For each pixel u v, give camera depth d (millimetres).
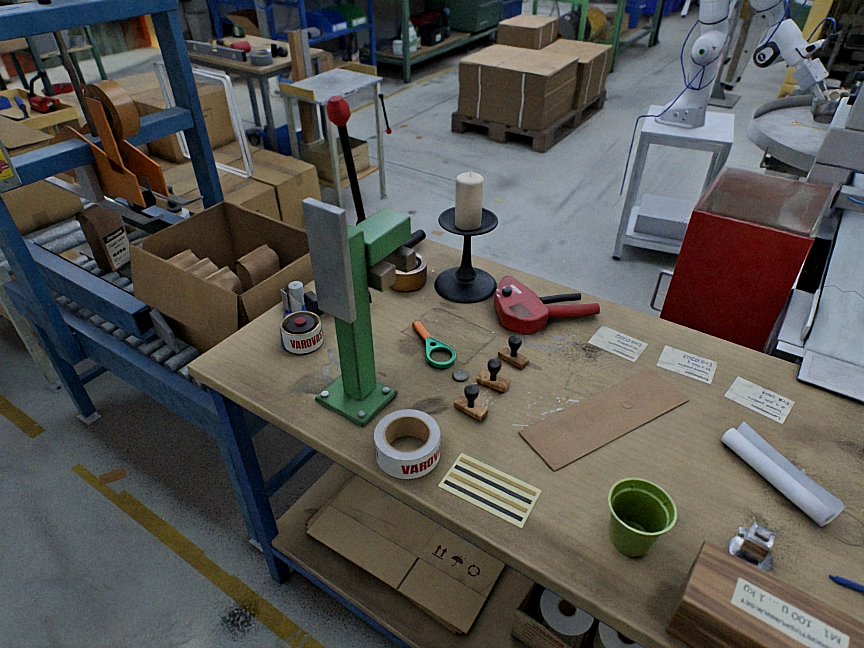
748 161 4123
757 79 5634
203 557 1786
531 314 1258
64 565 1770
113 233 1849
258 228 1650
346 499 1665
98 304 1656
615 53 5719
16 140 2019
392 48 5816
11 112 2707
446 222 1309
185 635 1609
